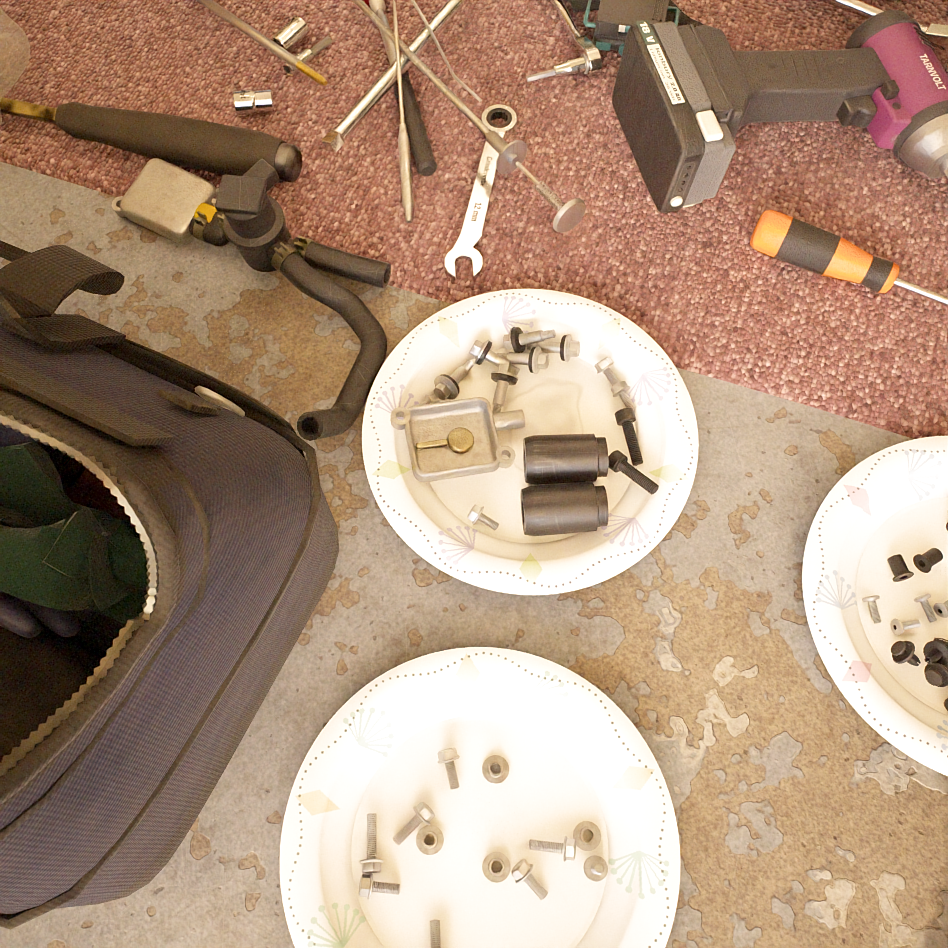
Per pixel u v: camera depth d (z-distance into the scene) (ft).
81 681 1.605
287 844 1.671
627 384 2.064
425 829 1.721
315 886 1.646
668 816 1.687
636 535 1.892
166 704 1.359
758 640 1.865
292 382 2.093
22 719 1.571
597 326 2.084
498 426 2.000
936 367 2.084
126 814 1.372
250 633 1.522
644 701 1.820
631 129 2.274
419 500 1.945
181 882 1.698
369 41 2.466
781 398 2.074
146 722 1.327
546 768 1.769
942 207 2.252
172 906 1.683
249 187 1.988
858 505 1.918
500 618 1.884
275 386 2.090
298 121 2.362
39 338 1.477
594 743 1.753
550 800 1.747
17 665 1.602
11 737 1.564
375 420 1.993
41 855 1.213
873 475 1.940
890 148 2.258
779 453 2.022
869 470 1.944
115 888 1.534
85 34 2.479
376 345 2.064
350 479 2.002
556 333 2.109
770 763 1.774
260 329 2.147
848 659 1.794
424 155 2.260
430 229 2.233
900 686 1.815
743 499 1.981
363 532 1.956
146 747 1.347
